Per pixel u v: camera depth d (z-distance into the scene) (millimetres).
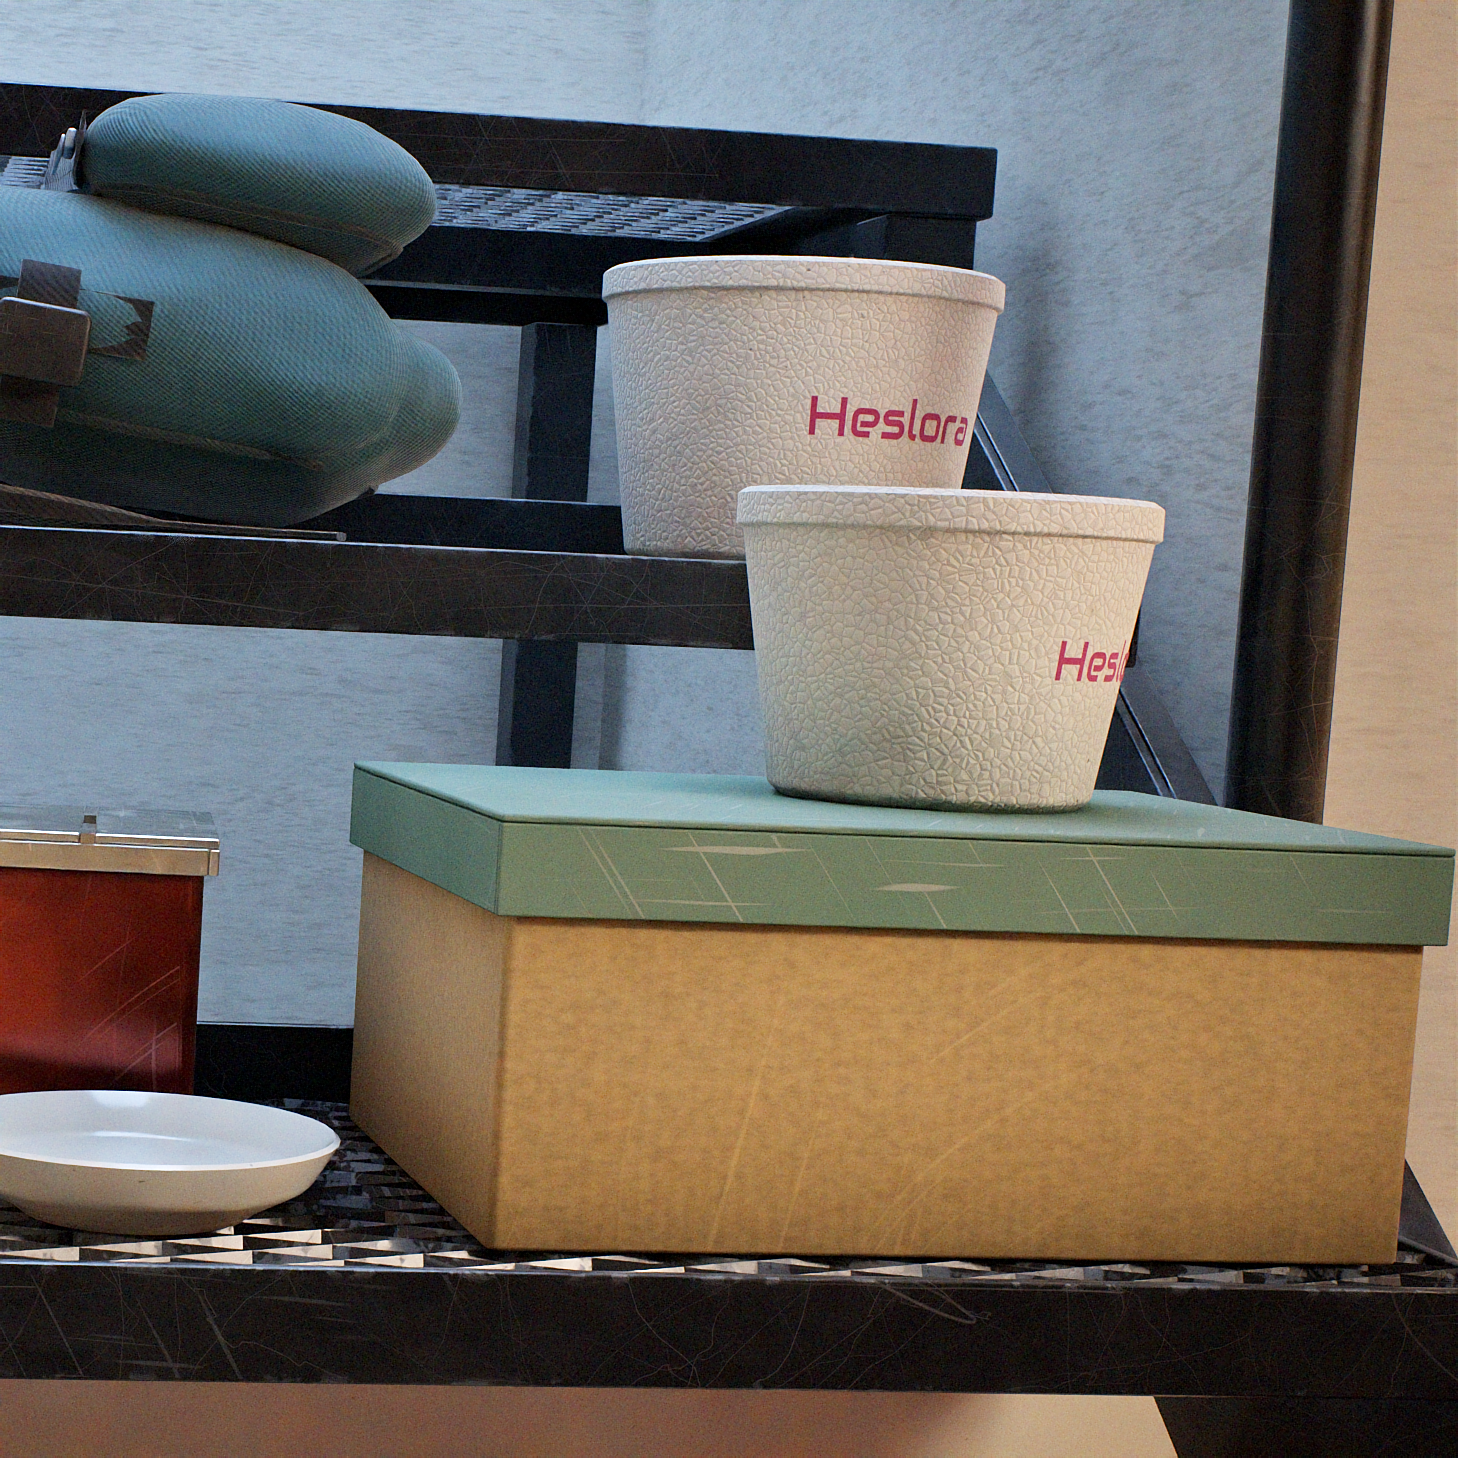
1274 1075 811
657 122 1936
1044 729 853
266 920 2006
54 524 1039
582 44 1970
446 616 1020
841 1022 793
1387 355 1065
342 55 1953
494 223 1638
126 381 1029
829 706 864
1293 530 991
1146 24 1226
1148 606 1205
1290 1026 810
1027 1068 802
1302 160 983
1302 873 802
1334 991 811
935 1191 802
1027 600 840
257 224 1058
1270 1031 810
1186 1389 790
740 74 1765
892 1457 1086
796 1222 797
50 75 1932
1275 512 993
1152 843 796
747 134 1282
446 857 831
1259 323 1121
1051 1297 783
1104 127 1263
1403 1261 840
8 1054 884
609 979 784
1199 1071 808
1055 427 1301
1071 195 1294
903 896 788
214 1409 1055
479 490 1993
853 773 863
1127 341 1233
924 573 840
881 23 1533
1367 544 1071
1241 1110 811
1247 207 1134
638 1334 771
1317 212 981
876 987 794
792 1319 776
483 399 1987
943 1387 782
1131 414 1227
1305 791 999
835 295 1056
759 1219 796
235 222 1059
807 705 870
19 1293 751
